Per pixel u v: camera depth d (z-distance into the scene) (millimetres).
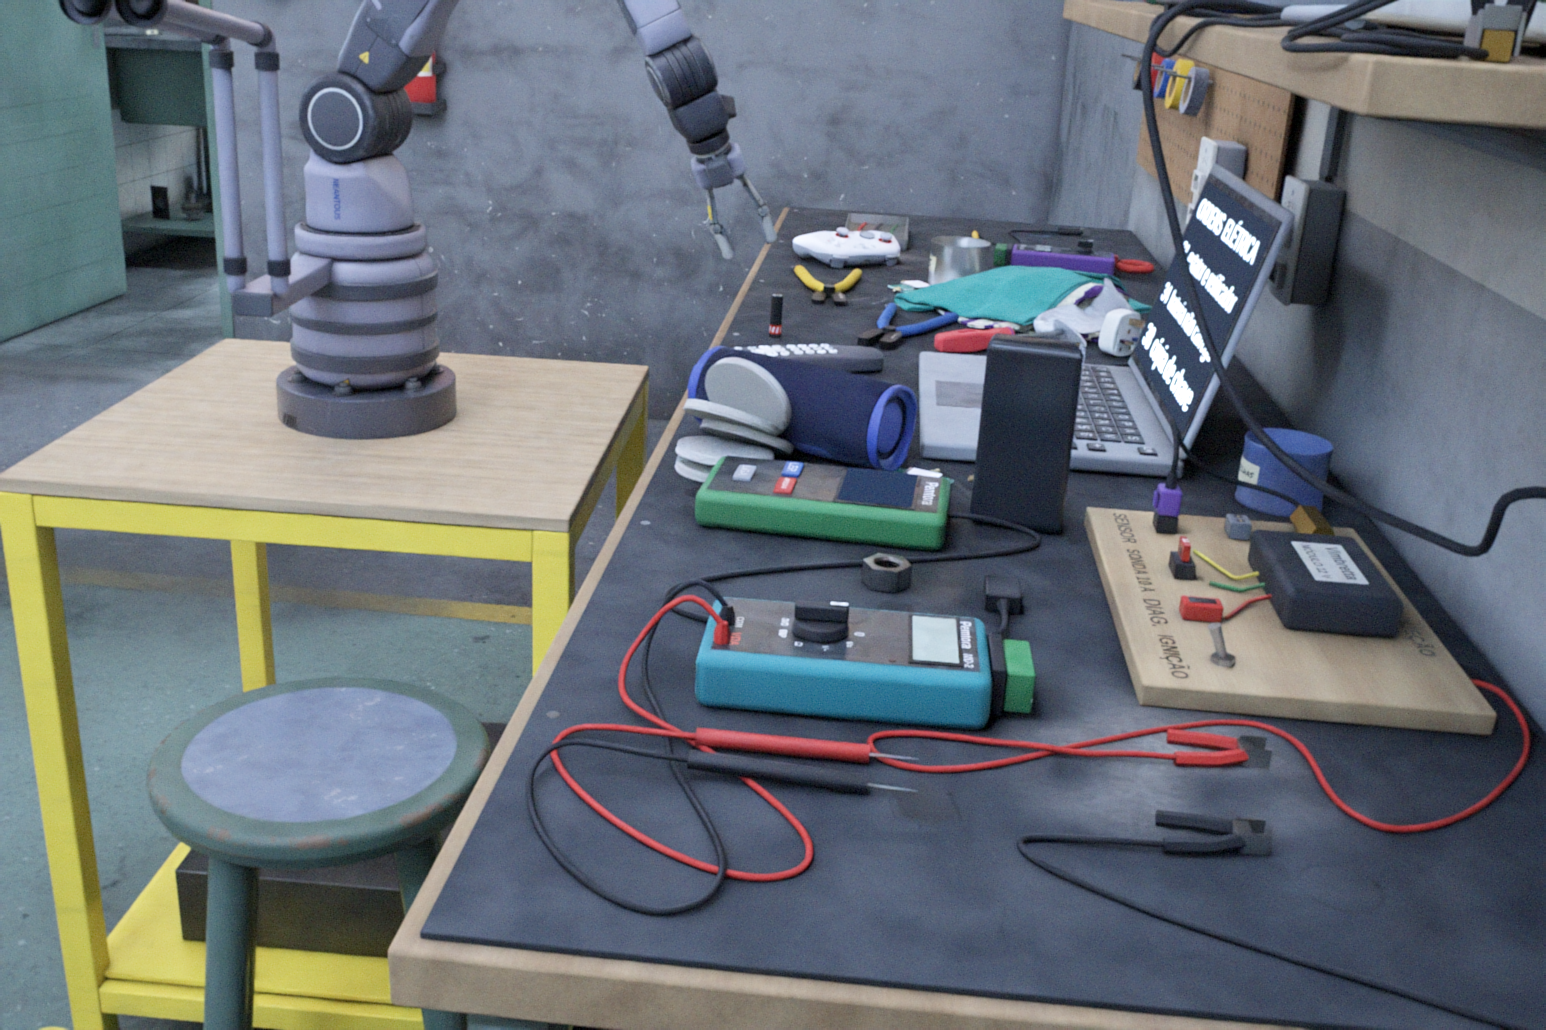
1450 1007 631
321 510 1461
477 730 1379
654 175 4109
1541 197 965
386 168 1626
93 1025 1707
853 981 636
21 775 2359
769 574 1048
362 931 1742
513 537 1461
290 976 1715
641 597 999
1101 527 1127
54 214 4978
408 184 1658
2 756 2410
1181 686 880
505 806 747
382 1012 1684
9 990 1880
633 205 4144
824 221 2485
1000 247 2187
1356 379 1318
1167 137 2235
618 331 4274
